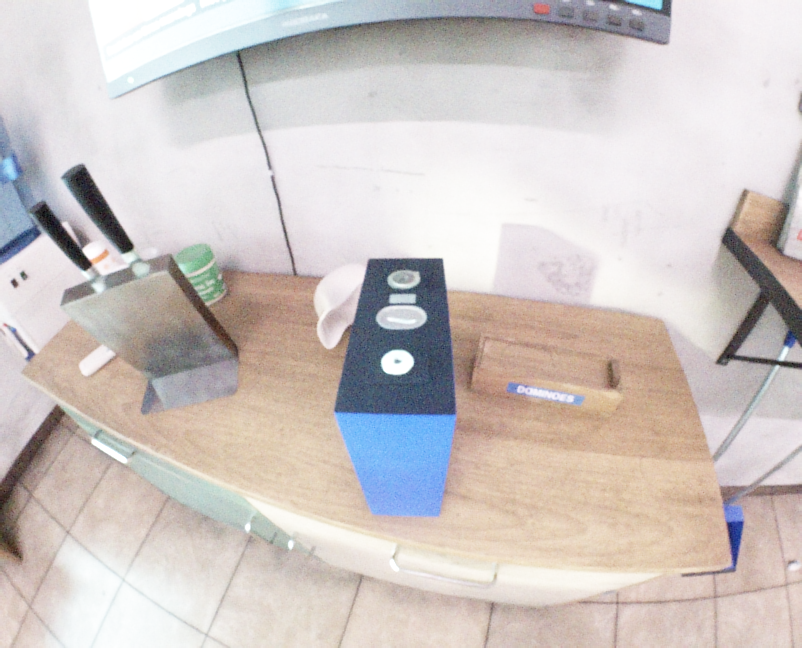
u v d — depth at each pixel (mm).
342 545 523
